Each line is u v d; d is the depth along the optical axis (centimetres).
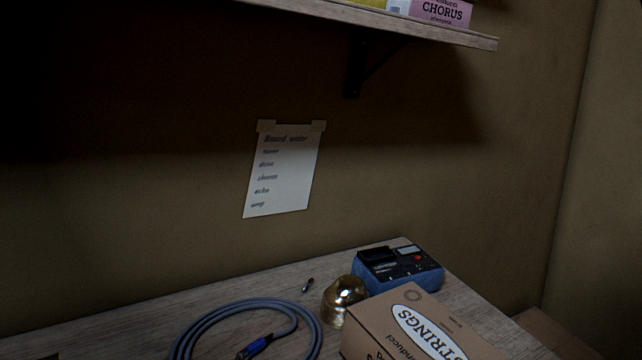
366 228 81.2
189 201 58.7
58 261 49.9
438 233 96.0
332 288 59.3
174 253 58.2
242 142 62.9
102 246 52.6
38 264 48.7
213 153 60.2
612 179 124.4
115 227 53.2
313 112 70.6
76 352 46.8
